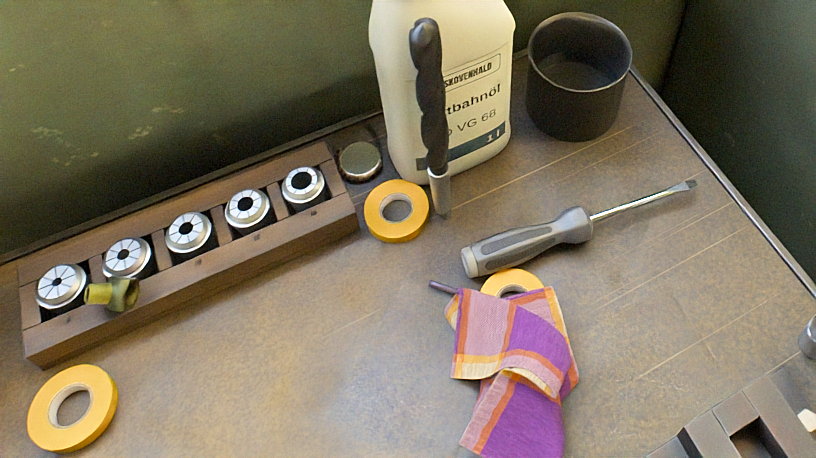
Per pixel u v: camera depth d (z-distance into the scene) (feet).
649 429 1.607
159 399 1.624
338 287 1.804
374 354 1.699
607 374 1.682
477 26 1.624
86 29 1.647
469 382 1.663
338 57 2.114
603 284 1.826
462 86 1.737
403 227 1.880
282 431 1.587
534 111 2.096
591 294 1.808
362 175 1.987
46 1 1.554
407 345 1.715
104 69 1.745
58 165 1.879
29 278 1.707
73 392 1.628
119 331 1.696
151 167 2.049
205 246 1.766
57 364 1.664
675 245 1.901
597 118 2.029
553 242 1.840
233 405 1.619
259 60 1.970
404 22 1.529
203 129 2.046
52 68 1.673
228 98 2.011
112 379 1.647
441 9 1.551
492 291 1.773
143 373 1.659
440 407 1.627
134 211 1.925
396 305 1.778
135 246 1.719
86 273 1.776
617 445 1.584
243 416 1.605
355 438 1.581
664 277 1.842
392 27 1.542
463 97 1.770
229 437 1.577
